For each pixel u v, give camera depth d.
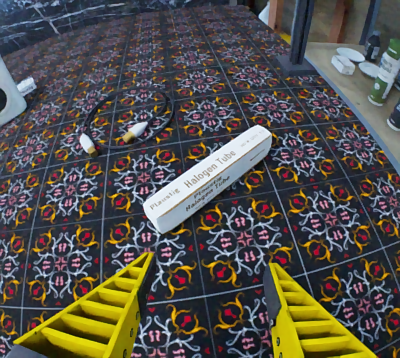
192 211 0.227
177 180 0.216
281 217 0.225
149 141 0.295
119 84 0.385
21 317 0.173
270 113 0.315
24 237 0.224
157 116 0.317
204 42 0.466
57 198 0.253
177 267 0.203
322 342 0.064
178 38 0.489
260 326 0.169
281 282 0.097
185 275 0.198
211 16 0.581
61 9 0.571
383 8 0.759
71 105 0.362
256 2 2.144
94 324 0.067
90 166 0.278
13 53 0.617
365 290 0.175
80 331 0.069
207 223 0.226
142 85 0.375
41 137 0.320
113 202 0.246
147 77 0.390
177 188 0.211
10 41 0.594
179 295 0.188
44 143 0.311
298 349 0.062
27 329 0.167
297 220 0.221
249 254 0.206
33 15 0.555
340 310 0.168
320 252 0.201
